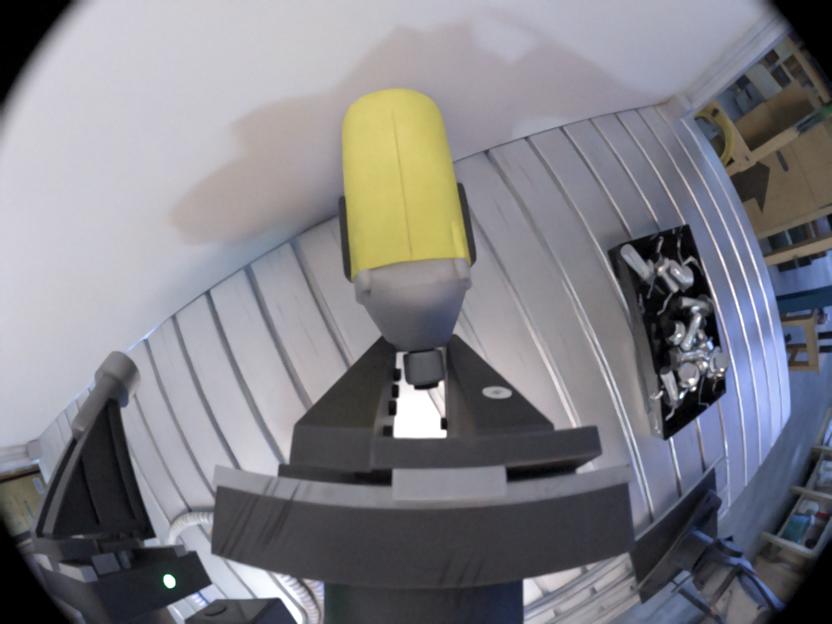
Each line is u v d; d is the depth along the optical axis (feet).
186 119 0.412
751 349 1.193
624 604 0.977
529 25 0.549
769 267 4.160
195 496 1.020
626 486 0.200
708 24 0.507
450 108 0.826
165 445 1.035
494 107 0.907
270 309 1.112
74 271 0.480
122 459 0.355
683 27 0.559
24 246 0.275
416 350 0.465
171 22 0.213
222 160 0.578
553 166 1.211
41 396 0.702
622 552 0.166
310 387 1.094
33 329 0.449
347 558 0.174
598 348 1.157
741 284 1.224
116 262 0.597
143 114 0.329
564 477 0.211
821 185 1.256
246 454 1.057
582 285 1.168
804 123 0.976
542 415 0.254
